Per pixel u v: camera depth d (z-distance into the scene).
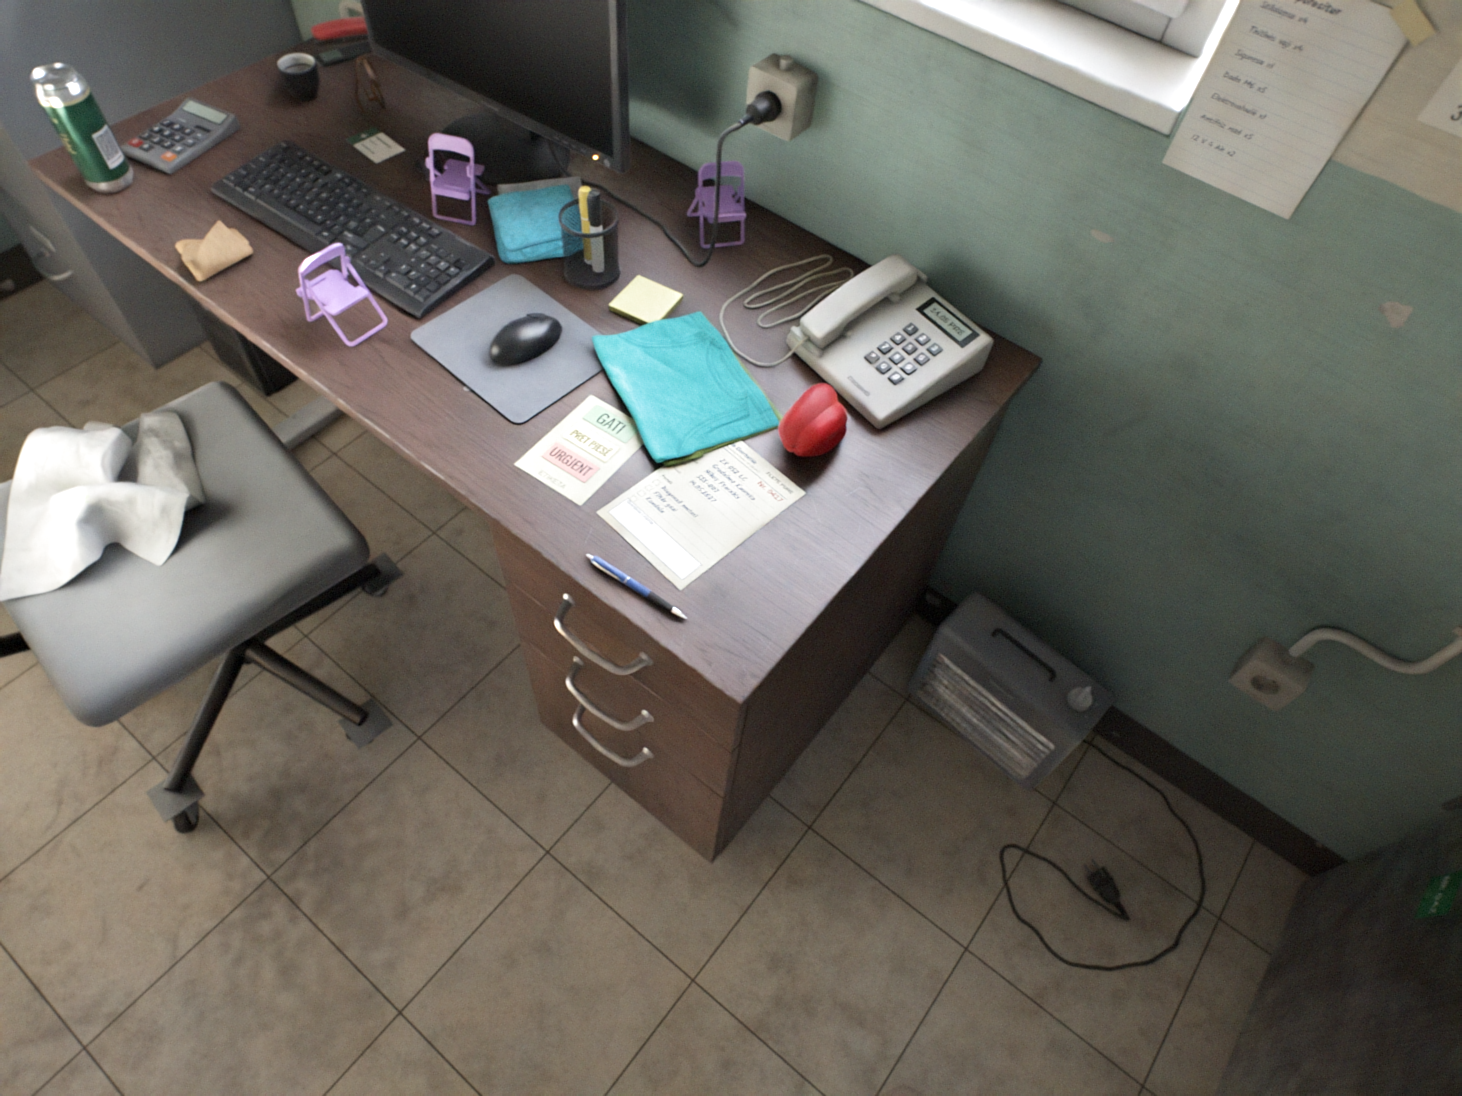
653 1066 1.440
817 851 1.648
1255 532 1.283
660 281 1.351
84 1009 1.427
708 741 1.187
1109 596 1.546
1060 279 1.222
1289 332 1.076
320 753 1.682
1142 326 1.191
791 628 1.041
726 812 1.407
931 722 1.804
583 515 1.107
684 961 1.529
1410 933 1.229
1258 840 1.710
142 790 1.621
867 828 1.677
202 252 1.251
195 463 1.422
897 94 1.198
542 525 1.095
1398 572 1.185
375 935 1.517
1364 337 1.028
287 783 1.647
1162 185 1.060
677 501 1.127
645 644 1.105
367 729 1.627
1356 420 1.093
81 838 1.568
